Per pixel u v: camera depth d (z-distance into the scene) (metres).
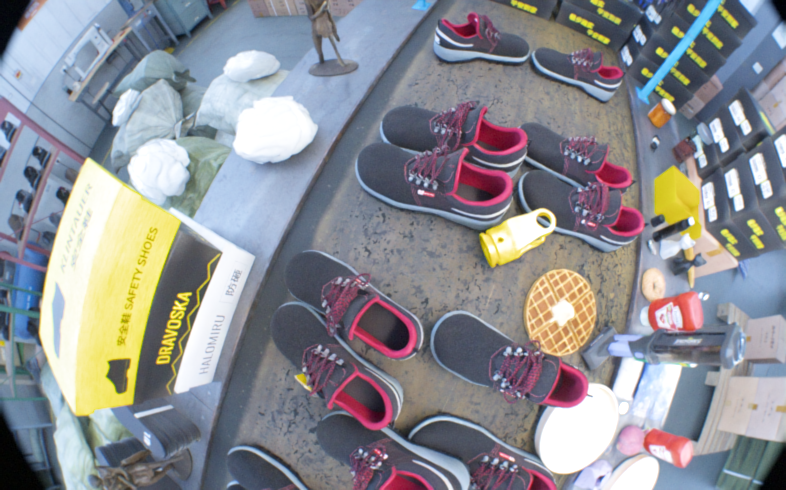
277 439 0.420
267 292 0.511
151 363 0.275
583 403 0.412
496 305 0.491
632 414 0.387
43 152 0.558
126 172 1.570
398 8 0.788
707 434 0.665
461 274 0.511
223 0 2.182
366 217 0.550
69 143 1.402
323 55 0.661
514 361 0.366
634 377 0.420
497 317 0.485
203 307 0.393
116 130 1.788
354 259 0.526
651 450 0.304
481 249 0.524
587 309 0.467
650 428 0.368
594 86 0.602
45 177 0.599
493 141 0.544
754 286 1.042
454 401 0.442
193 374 0.387
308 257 0.462
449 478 0.271
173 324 0.322
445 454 0.333
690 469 0.679
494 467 0.307
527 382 0.324
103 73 1.505
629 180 0.427
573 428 0.397
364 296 0.392
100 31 1.029
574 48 0.725
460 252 0.523
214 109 1.013
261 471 0.344
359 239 0.537
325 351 0.391
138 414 0.311
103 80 1.556
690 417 0.855
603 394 0.397
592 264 0.504
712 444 0.614
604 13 0.617
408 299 0.501
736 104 0.319
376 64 0.684
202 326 0.398
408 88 0.649
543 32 0.748
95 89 1.497
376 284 0.511
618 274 0.494
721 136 0.417
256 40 1.914
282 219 0.555
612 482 0.306
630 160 0.580
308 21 1.941
